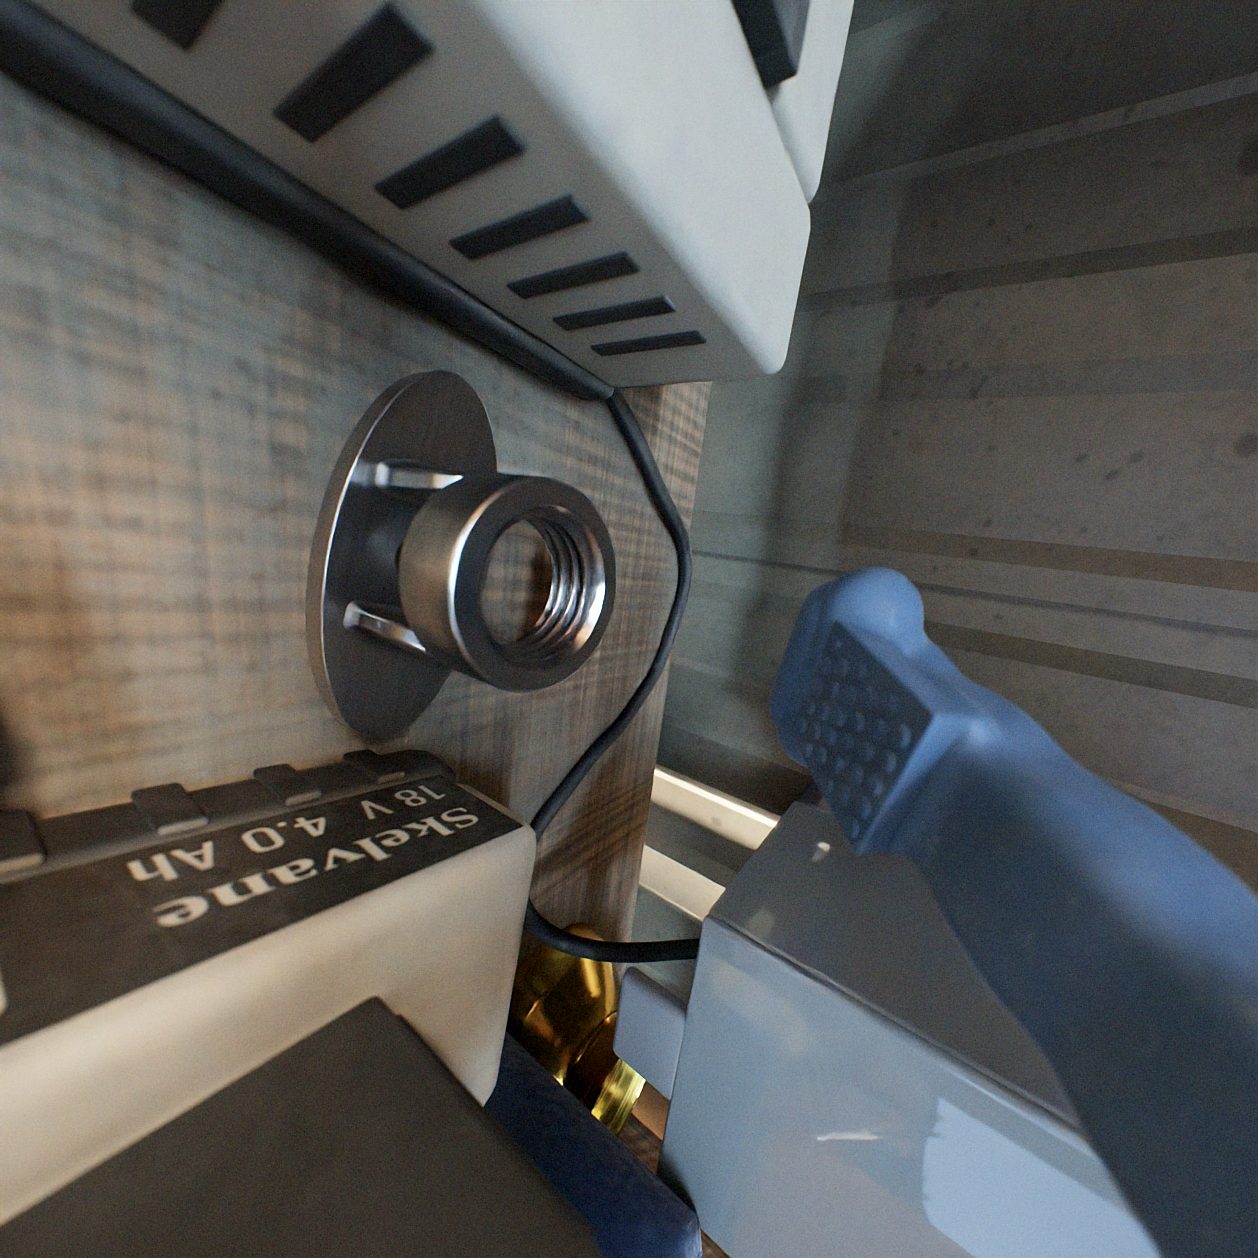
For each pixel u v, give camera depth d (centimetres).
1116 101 15.4
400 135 5.5
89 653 7.2
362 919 6.8
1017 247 17.4
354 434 9.3
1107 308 16.0
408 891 7.4
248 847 7.3
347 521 9.1
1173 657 16.1
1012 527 18.4
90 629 7.2
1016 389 17.8
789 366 21.7
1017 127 16.7
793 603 23.1
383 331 9.5
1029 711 18.8
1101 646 17.1
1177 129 15.0
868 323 19.8
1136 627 16.5
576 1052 17.4
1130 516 16.6
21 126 5.8
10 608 6.5
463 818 9.3
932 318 18.6
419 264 8.2
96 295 6.5
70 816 7.1
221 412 7.8
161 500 7.5
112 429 6.9
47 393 6.4
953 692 5.9
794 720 8.6
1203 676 15.9
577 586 10.0
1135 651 16.6
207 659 8.4
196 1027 5.2
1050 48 15.1
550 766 17.2
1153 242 15.6
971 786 5.3
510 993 10.1
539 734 16.3
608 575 9.8
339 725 10.6
